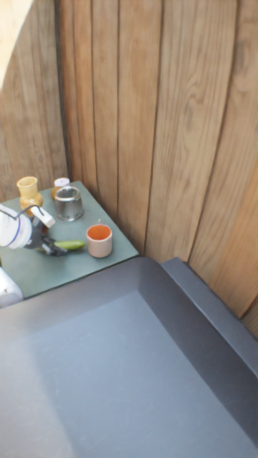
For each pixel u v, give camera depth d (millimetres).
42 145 1225
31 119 1109
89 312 354
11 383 261
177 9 346
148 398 257
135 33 474
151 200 694
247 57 285
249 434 208
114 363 294
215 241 503
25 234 602
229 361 299
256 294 425
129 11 461
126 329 334
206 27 312
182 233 597
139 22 444
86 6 607
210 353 308
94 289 396
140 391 265
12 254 776
